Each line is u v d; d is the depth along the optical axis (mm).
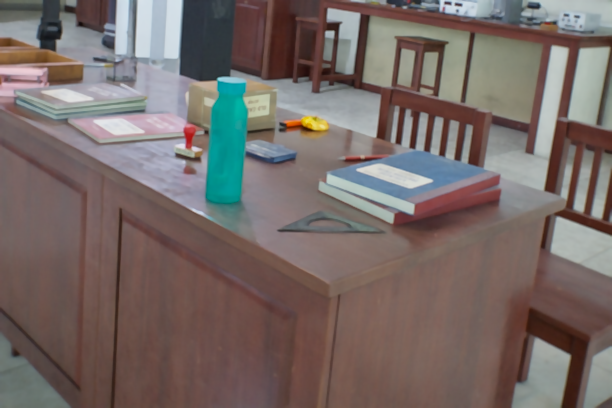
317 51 6377
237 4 7026
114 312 1585
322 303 1106
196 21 3729
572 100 4861
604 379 2253
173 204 1324
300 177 1529
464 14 5323
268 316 1200
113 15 7744
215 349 1317
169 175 1461
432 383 1368
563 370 2282
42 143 1774
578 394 1647
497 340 1524
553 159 2052
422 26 6303
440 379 1387
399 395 1293
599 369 2308
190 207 1295
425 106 2180
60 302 1770
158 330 1453
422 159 1580
